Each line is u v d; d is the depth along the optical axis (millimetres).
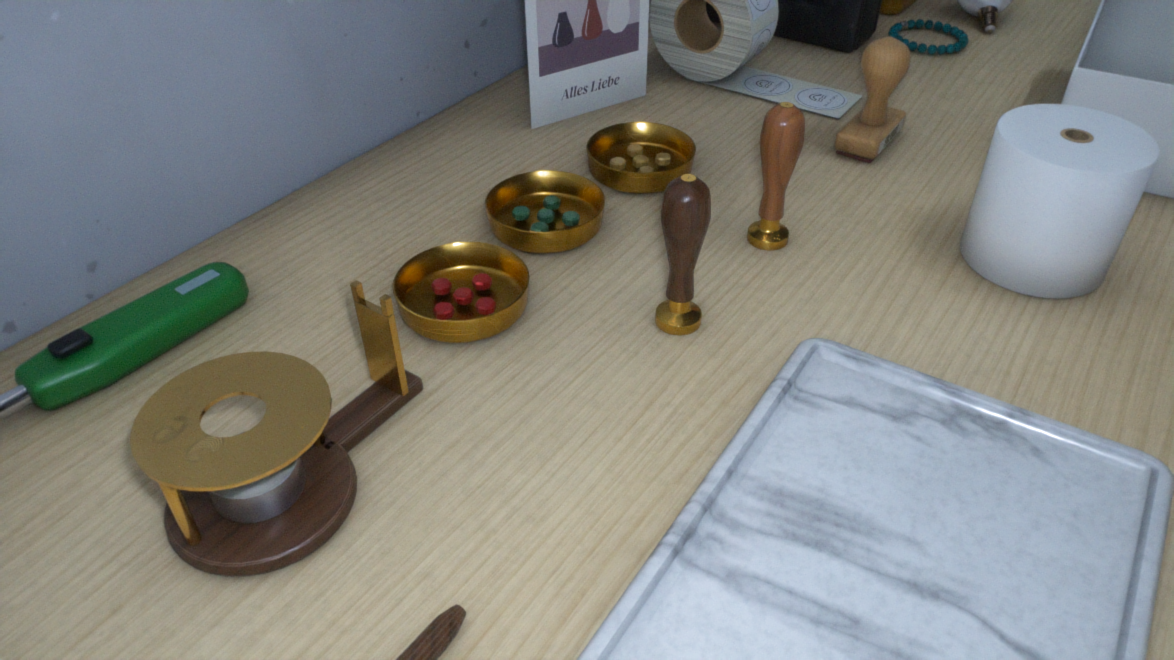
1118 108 561
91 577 355
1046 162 450
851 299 493
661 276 511
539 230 533
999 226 486
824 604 331
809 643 319
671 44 712
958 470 382
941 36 792
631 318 481
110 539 369
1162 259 521
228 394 359
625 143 630
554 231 515
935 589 336
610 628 320
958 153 623
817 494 372
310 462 390
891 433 399
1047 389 436
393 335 398
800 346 442
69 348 426
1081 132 475
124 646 331
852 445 394
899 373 427
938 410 411
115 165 483
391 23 612
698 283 506
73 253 481
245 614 341
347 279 511
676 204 422
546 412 426
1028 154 456
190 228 537
